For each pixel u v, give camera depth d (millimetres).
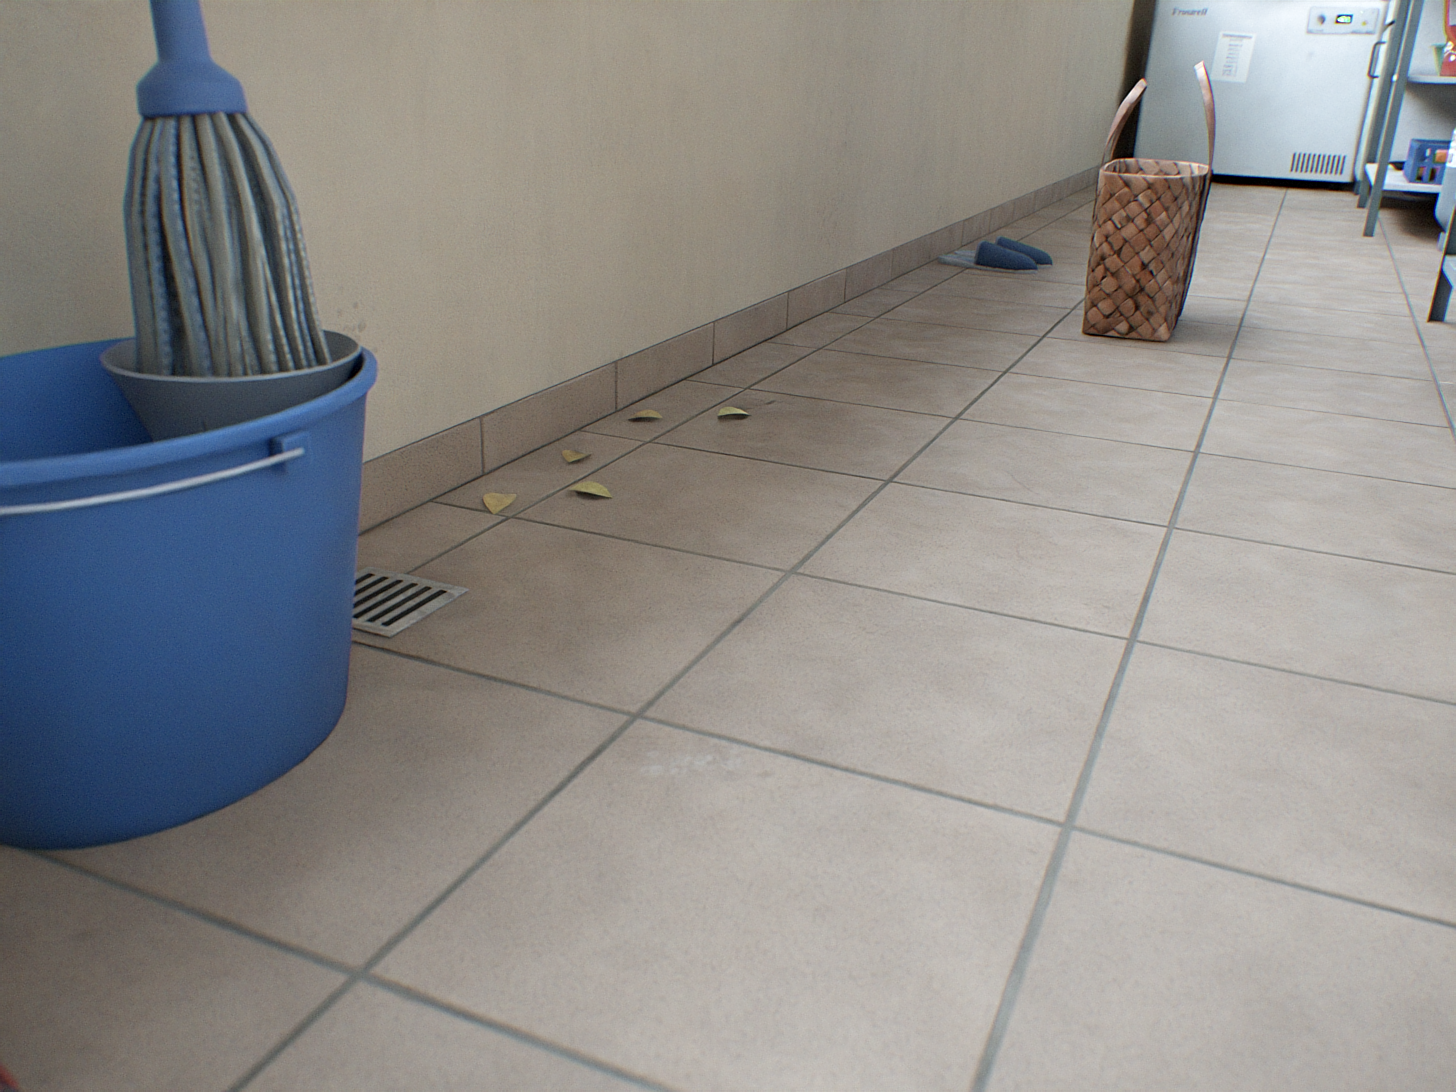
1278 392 2059
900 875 810
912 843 844
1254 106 5570
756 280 2220
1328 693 1066
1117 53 5518
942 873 813
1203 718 1018
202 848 814
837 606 1203
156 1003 682
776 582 1254
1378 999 715
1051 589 1258
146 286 869
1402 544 1410
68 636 736
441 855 815
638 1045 665
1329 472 1655
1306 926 774
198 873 789
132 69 984
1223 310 2745
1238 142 5641
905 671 1080
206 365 866
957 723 998
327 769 907
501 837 836
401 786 889
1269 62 5492
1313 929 772
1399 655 1140
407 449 1381
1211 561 1343
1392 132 3937
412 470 1396
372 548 1305
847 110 2492
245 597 807
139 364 901
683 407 1859
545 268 1583
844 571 1286
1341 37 5353
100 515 715
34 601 719
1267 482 1607
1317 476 1637
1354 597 1263
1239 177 6152
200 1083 631
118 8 963
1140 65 6262
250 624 818
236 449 762
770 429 1764
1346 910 790
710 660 1088
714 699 1022
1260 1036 685
